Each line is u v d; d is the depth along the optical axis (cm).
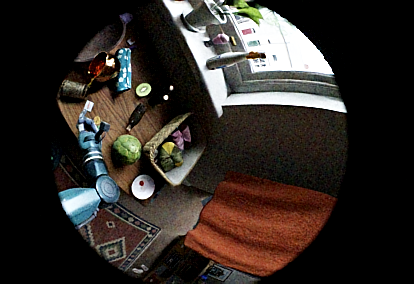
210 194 230.4
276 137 42.3
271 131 42.1
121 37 22.2
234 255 26.9
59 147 38.1
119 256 79.9
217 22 24.6
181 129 50.6
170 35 33.3
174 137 49.0
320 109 22.9
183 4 23.6
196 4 25.3
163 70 46.2
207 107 52.6
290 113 32.3
